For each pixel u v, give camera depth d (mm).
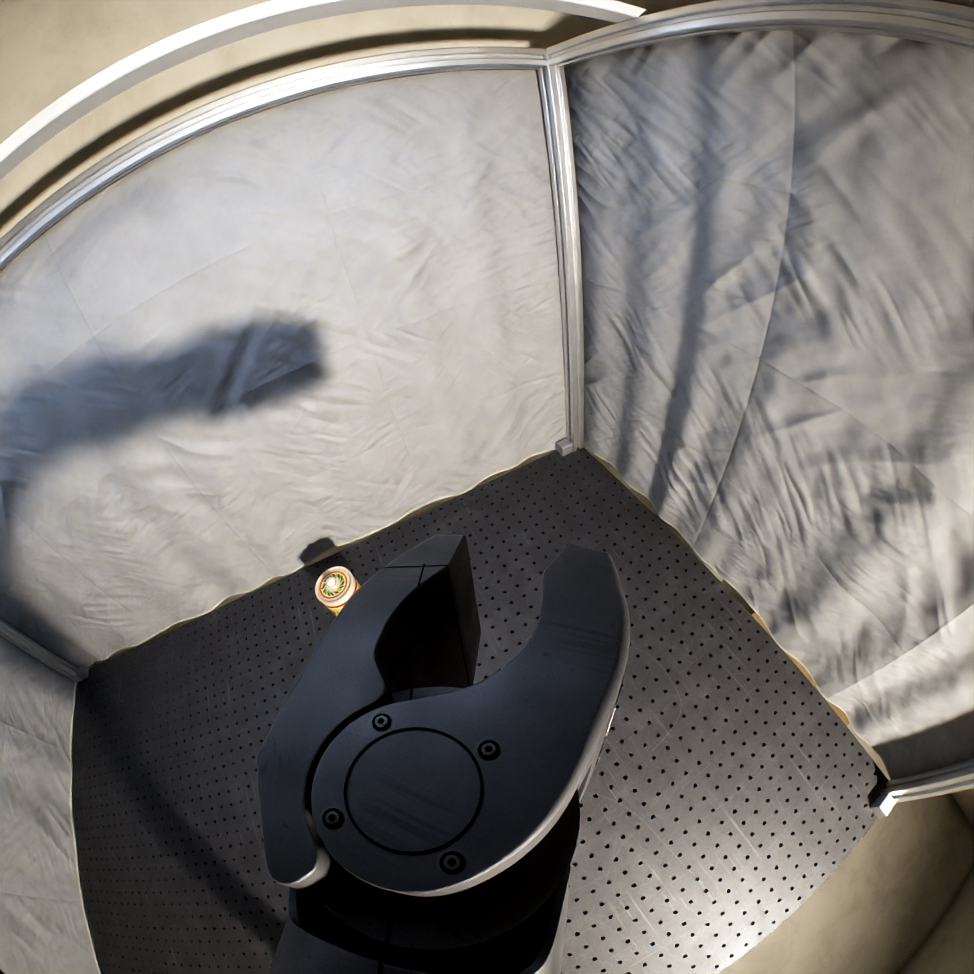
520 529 777
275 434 591
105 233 273
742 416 457
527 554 743
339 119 339
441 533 799
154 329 390
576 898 325
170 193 296
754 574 544
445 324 616
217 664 629
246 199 354
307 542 762
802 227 255
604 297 610
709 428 529
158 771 454
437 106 377
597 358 714
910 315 195
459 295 596
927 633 244
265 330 481
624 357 653
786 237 280
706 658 533
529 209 538
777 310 337
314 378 564
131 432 445
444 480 830
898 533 273
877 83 96
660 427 647
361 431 667
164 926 222
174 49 104
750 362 408
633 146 380
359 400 631
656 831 368
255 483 622
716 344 444
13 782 233
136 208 282
